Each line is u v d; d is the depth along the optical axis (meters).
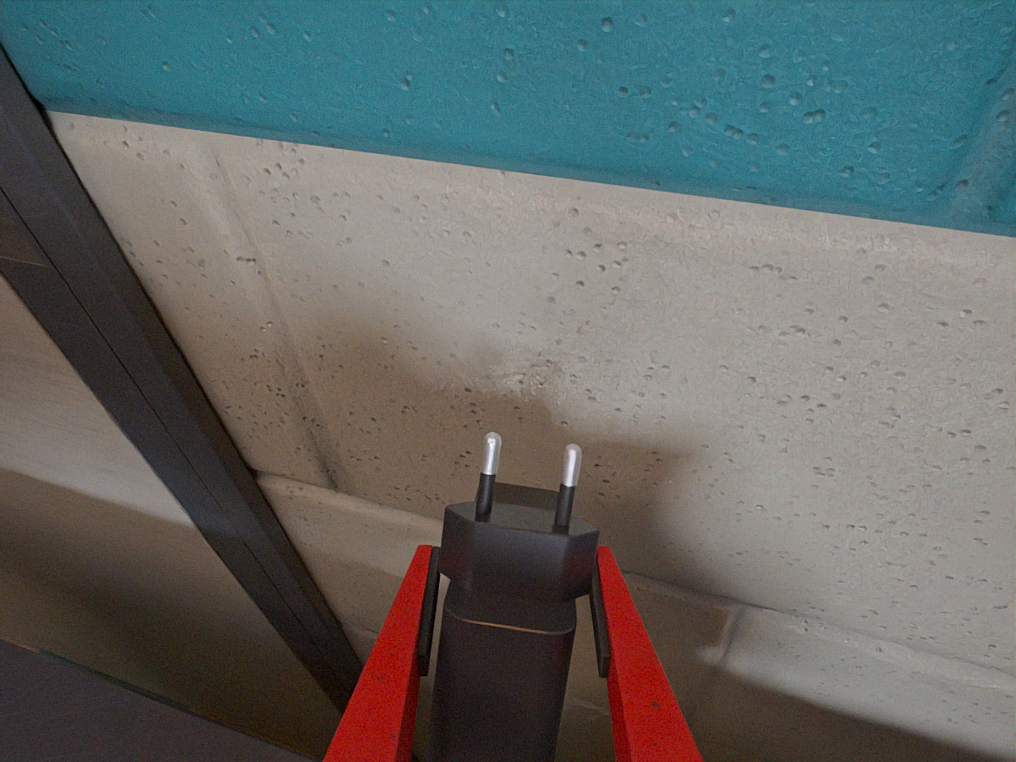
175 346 0.291
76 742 0.271
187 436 0.328
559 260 0.192
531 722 0.145
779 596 0.286
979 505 0.209
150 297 0.272
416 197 0.192
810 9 0.128
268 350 0.273
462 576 0.153
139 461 0.372
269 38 0.170
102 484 0.420
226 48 0.176
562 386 0.231
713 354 0.199
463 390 0.251
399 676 0.131
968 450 0.194
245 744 0.267
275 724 0.913
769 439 0.217
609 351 0.212
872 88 0.135
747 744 0.427
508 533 0.150
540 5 0.143
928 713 0.320
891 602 0.263
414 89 0.167
